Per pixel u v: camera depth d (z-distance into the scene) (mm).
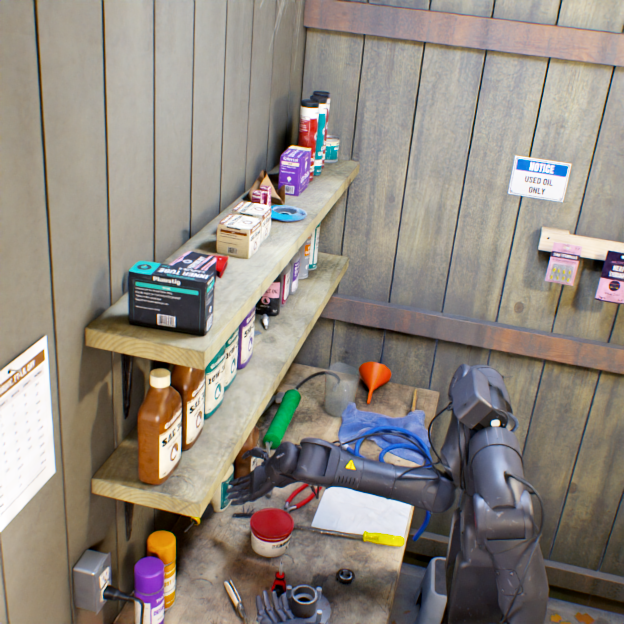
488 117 2612
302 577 2087
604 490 3065
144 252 1701
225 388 1977
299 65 2638
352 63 2643
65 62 1270
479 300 2873
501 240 2767
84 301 1478
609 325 2799
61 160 1312
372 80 2650
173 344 1471
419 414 2765
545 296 2811
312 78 2694
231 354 1961
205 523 2236
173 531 2196
